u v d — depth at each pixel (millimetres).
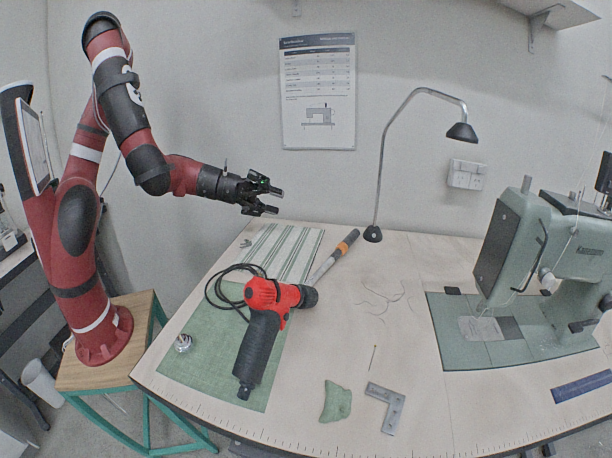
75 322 336
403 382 282
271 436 227
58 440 435
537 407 174
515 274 243
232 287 472
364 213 689
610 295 166
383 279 485
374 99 540
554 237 198
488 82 428
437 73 465
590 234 167
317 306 427
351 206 690
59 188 321
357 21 457
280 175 699
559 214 192
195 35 546
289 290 336
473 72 431
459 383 260
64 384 288
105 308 417
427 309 399
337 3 444
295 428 237
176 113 679
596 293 188
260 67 565
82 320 347
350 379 296
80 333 351
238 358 270
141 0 494
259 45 536
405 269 510
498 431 176
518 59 362
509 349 281
